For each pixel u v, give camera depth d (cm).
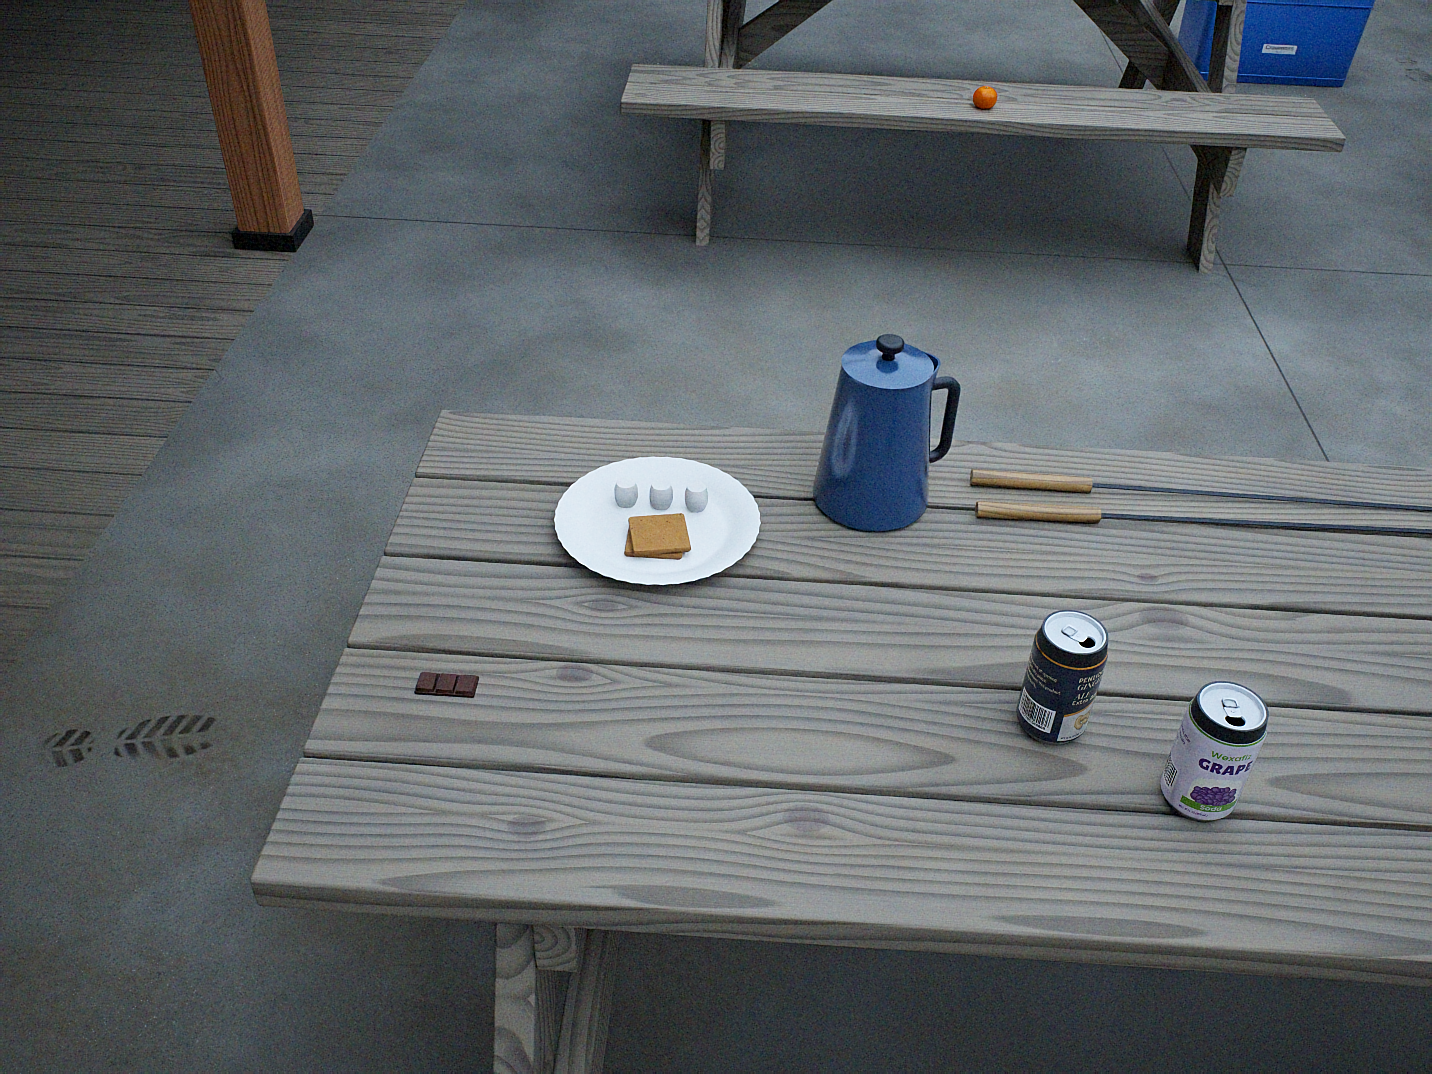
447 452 154.4
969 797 116.5
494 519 144.7
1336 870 110.8
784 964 186.5
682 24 510.9
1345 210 393.6
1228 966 106.1
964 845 111.7
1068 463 156.5
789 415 297.2
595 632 131.0
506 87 452.2
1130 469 155.9
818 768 117.9
